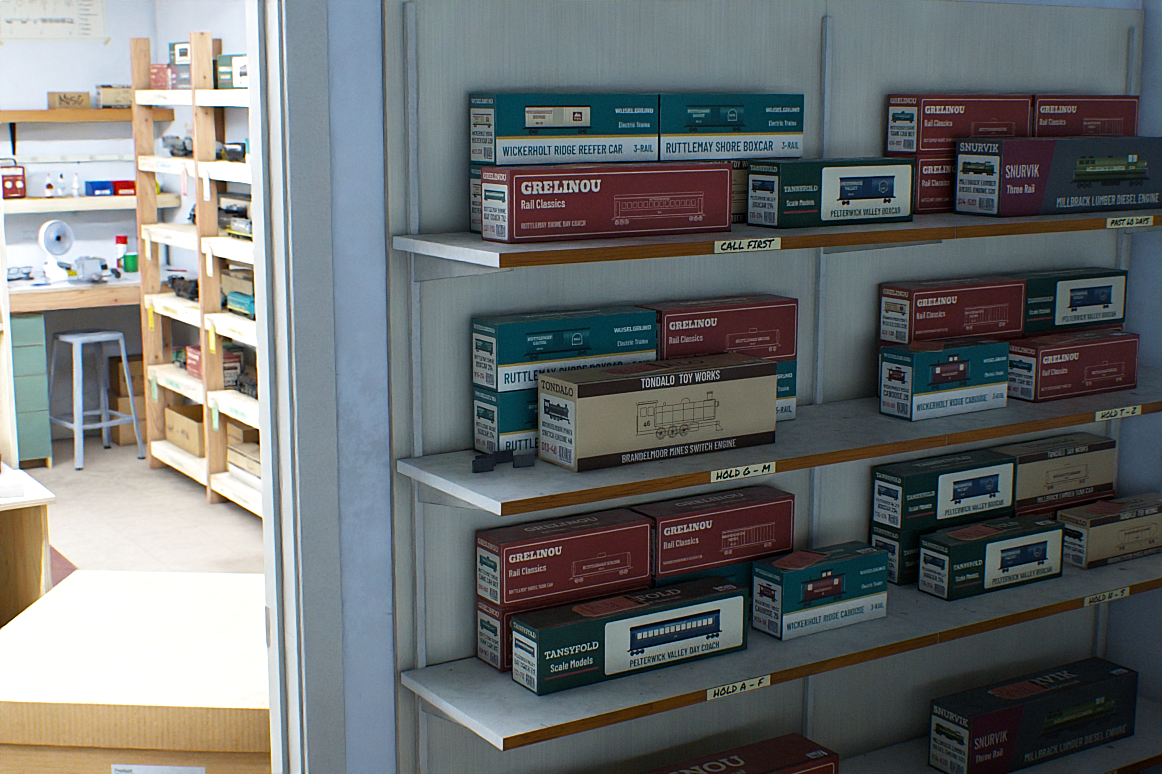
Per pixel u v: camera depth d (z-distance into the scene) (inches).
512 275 106.88
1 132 331.08
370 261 101.80
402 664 106.83
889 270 124.94
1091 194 121.76
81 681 144.73
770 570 112.59
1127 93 136.35
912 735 134.22
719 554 114.60
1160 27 135.40
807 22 116.97
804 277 120.43
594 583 109.09
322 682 103.65
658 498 116.19
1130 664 144.41
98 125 341.49
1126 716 133.45
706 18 112.14
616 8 108.09
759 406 107.39
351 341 101.93
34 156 334.64
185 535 271.36
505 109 99.97
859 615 116.12
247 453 282.33
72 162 339.74
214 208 283.66
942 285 122.94
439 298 104.21
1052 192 119.34
